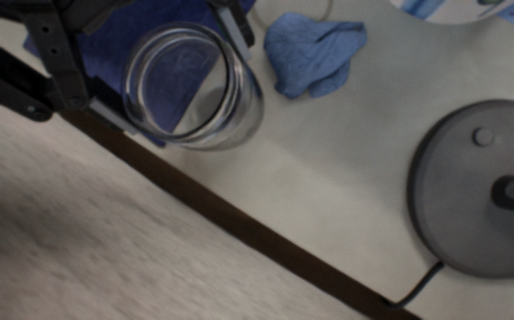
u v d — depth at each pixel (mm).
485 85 231
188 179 440
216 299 202
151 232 239
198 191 414
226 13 124
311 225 262
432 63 238
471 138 218
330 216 259
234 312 199
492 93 231
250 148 268
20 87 108
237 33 136
